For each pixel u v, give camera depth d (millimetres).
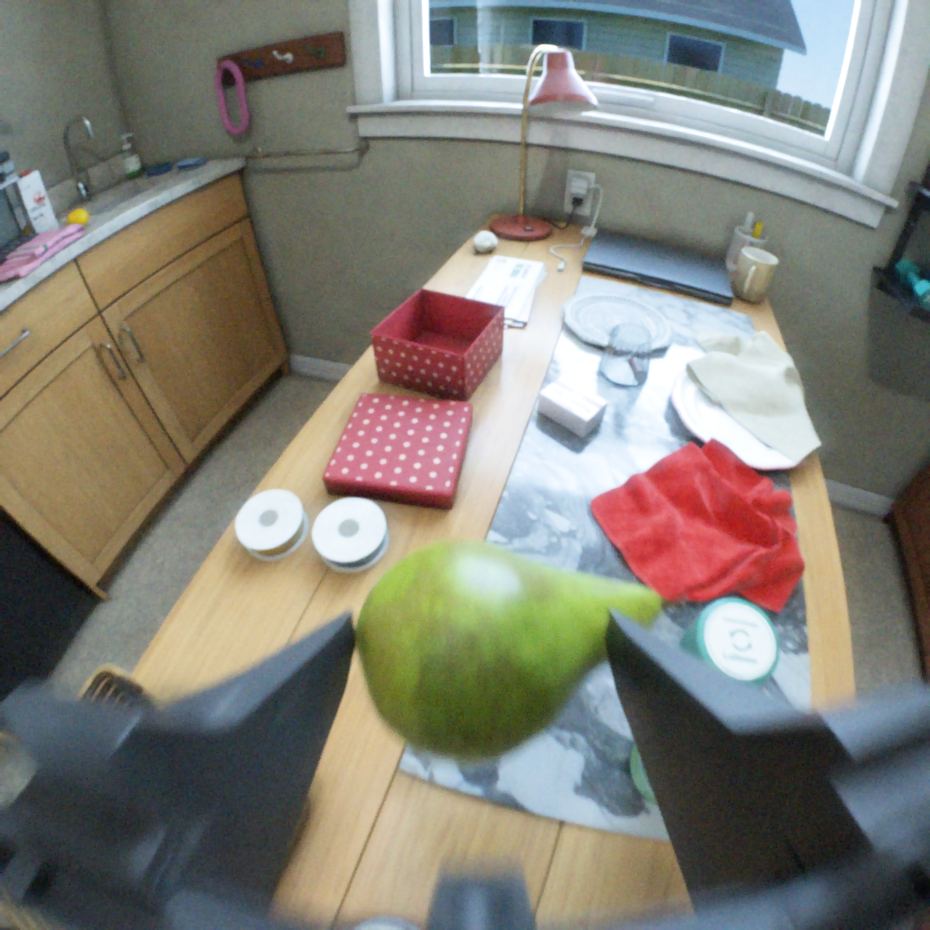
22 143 799
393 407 560
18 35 561
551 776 316
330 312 1573
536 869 268
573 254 953
